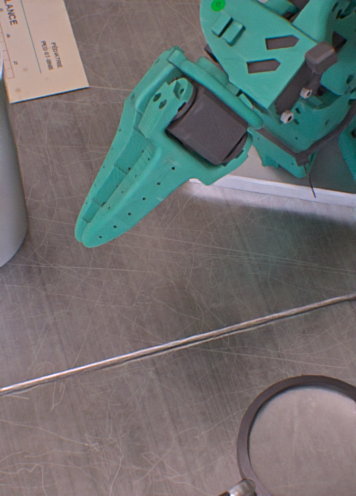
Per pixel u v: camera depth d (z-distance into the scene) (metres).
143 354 0.758
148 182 0.615
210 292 0.777
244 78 0.614
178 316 0.769
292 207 0.808
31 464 0.722
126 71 0.857
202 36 0.872
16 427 0.733
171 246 0.792
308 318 0.770
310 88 0.626
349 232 0.800
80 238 0.644
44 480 0.718
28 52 0.862
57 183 0.813
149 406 0.741
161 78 0.623
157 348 0.759
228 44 0.618
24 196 0.778
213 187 0.814
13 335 0.761
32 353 0.755
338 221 0.803
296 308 0.773
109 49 0.866
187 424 0.736
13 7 0.880
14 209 0.755
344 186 0.800
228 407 0.741
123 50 0.865
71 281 0.779
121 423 0.735
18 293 0.775
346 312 0.772
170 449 0.728
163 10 0.883
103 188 0.644
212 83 0.602
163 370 0.752
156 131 0.603
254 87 0.612
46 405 0.740
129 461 0.724
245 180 0.802
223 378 0.750
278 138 0.751
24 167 0.819
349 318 0.770
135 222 0.624
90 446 0.728
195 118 0.604
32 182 0.813
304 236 0.798
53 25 0.873
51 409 0.739
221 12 0.624
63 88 0.848
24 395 0.742
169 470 0.722
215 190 0.813
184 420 0.737
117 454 0.726
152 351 0.759
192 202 0.808
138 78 0.854
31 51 0.862
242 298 0.776
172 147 0.609
